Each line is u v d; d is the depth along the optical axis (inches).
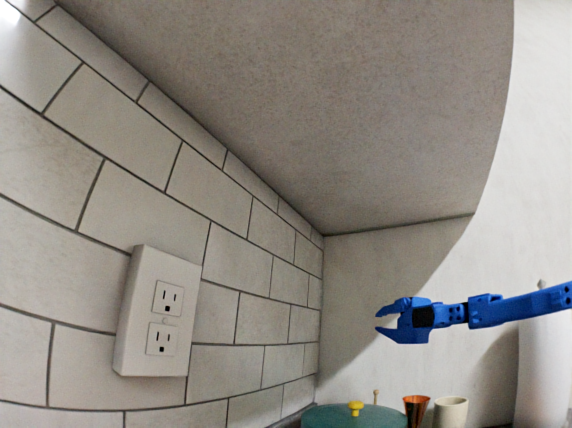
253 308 14.00
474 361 13.73
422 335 10.78
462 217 18.92
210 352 10.56
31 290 4.79
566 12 13.45
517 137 17.56
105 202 7.54
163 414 7.50
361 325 20.30
